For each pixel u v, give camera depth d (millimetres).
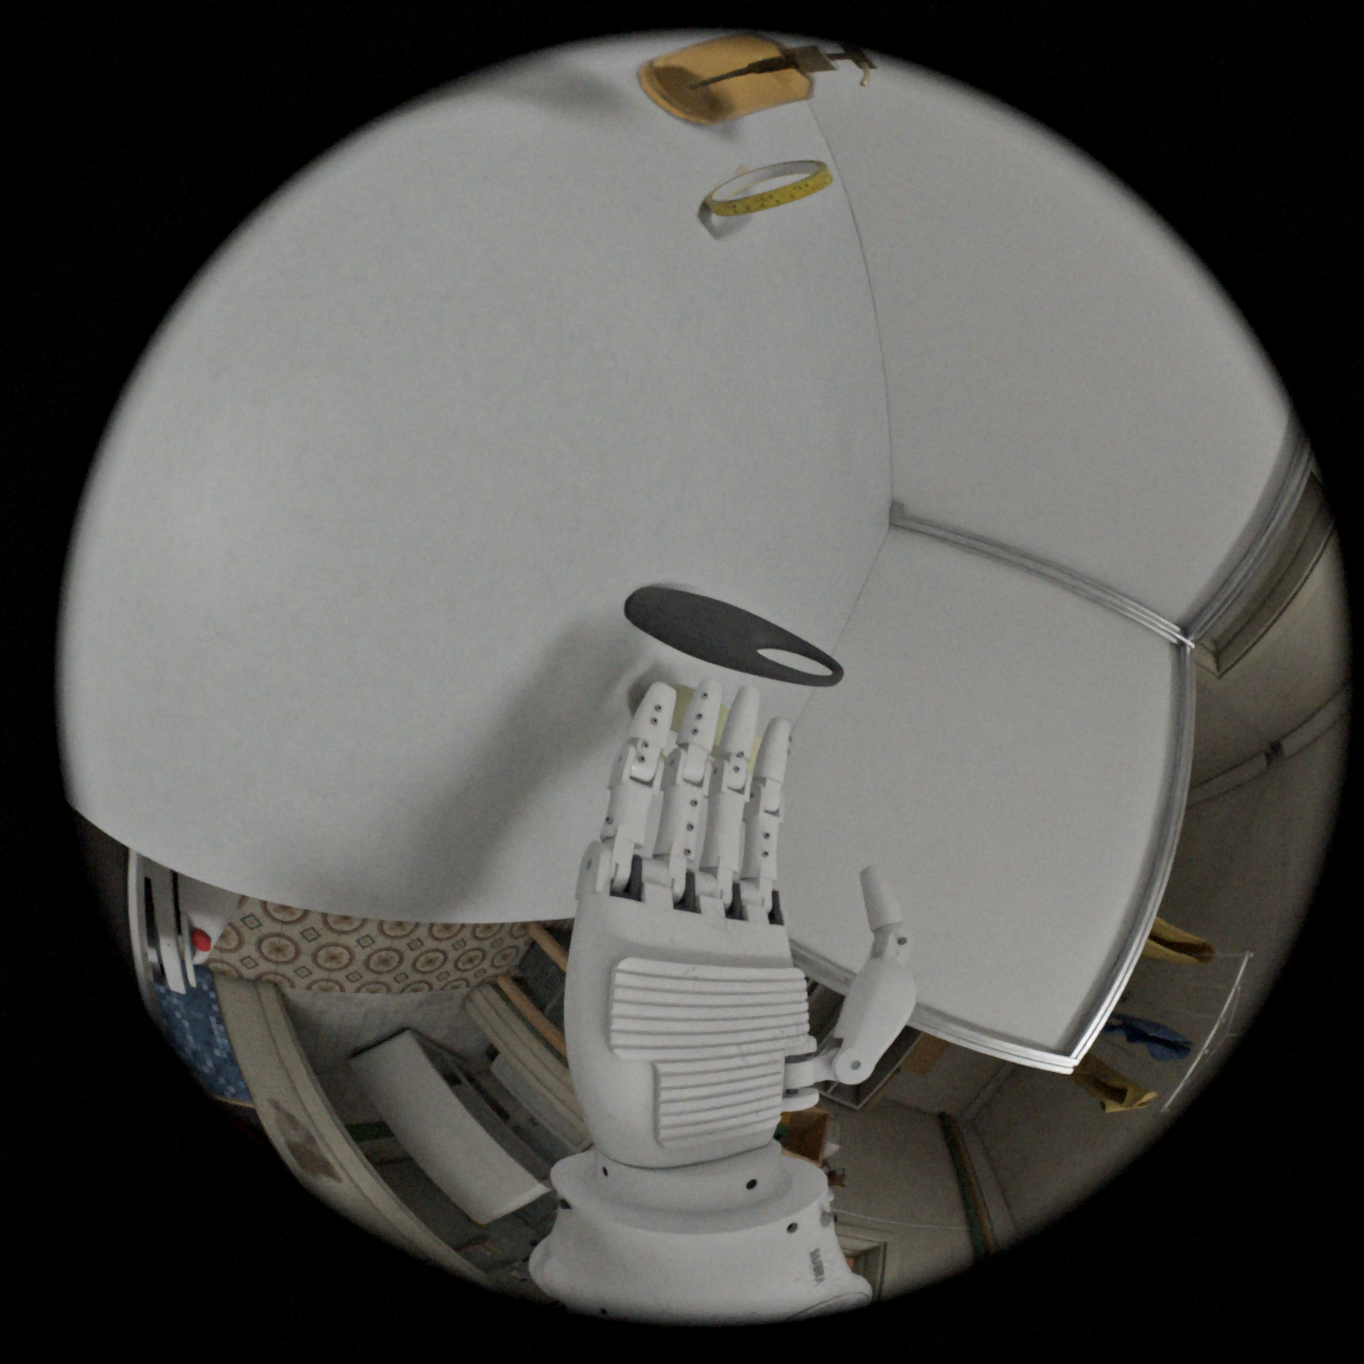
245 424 50
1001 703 555
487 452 144
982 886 453
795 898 553
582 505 200
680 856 123
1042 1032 284
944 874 486
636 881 107
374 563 123
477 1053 1272
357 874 145
